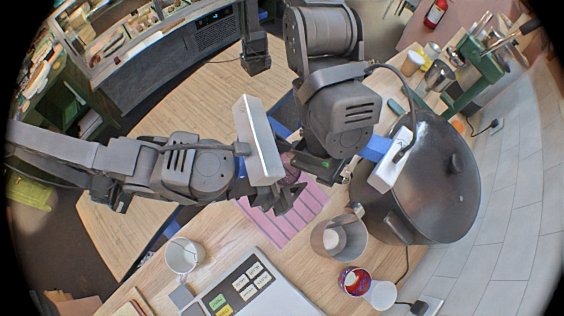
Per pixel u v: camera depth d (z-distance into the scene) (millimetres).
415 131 168
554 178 194
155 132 640
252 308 402
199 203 247
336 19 166
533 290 130
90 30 1877
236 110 200
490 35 447
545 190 214
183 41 1433
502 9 825
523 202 275
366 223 512
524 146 360
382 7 2751
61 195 1223
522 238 226
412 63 727
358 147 211
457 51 418
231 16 1581
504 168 421
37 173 854
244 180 265
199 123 667
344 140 198
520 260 200
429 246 556
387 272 527
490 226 352
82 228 1180
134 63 1209
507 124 518
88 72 903
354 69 185
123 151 199
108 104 1612
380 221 441
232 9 1514
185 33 1398
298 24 160
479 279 276
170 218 575
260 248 524
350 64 184
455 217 330
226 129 668
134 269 517
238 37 1870
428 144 372
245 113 190
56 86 853
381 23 2494
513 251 232
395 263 537
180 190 192
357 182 514
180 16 1216
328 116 170
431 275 438
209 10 1273
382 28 2436
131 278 442
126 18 1186
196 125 663
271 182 193
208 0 1290
